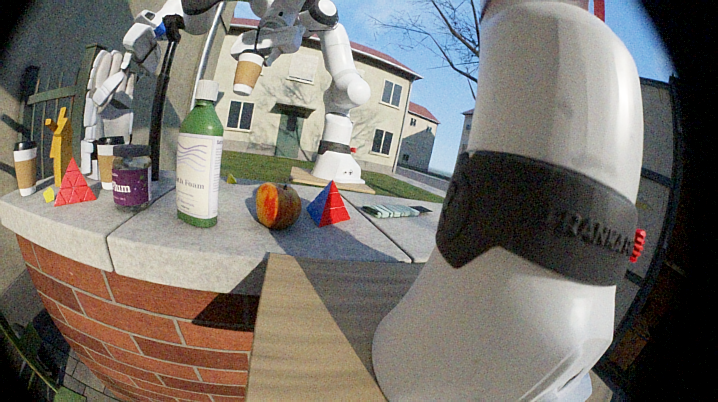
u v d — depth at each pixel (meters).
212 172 0.242
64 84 0.356
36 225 0.098
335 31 0.604
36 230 0.099
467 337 0.066
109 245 0.161
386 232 0.386
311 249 0.272
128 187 0.216
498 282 0.062
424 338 0.085
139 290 0.214
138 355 0.240
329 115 0.753
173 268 0.196
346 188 0.703
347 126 0.743
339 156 0.757
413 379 0.078
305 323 0.137
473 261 0.075
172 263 0.194
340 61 0.650
